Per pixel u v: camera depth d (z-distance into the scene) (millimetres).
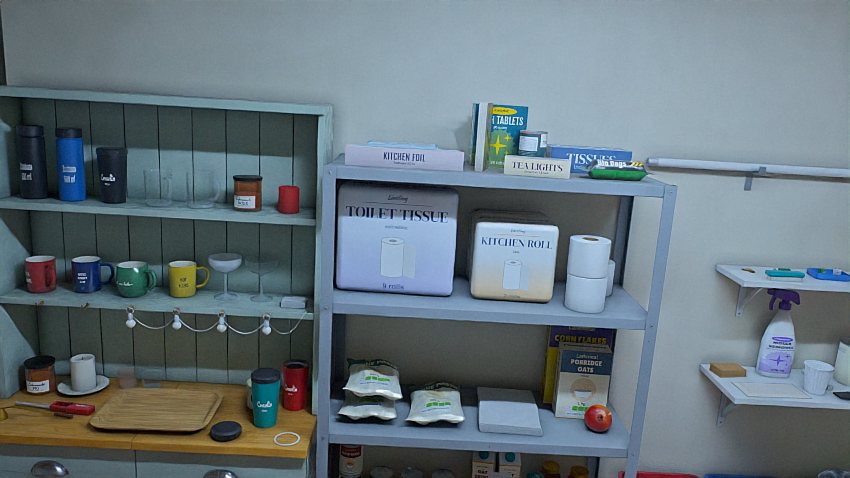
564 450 1825
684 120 1980
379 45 1927
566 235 2056
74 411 1883
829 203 2039
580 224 2049
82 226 2016
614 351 2098
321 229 1842
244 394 2071
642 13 1912
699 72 1950
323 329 1740
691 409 2189
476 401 2053
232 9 1903
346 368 2150
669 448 2220
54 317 2080
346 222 1784
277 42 1924
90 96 1743
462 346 2135
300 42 1924
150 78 1944
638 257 2073
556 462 2230
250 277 2055
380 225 1783
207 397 2015
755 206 2040
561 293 1937
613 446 1833
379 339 2128
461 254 2068
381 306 1730
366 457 2221
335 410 1941
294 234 2026
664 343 2137
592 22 1917
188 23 1911
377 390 1841
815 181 2023
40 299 1887
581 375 1946
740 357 2150
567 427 1924
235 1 1898
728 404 2186
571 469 2098
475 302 1802
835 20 1920
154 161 1974
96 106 1938
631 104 1969
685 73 1950
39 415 1870
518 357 2145
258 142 1964
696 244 2065
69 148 1846
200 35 1918
